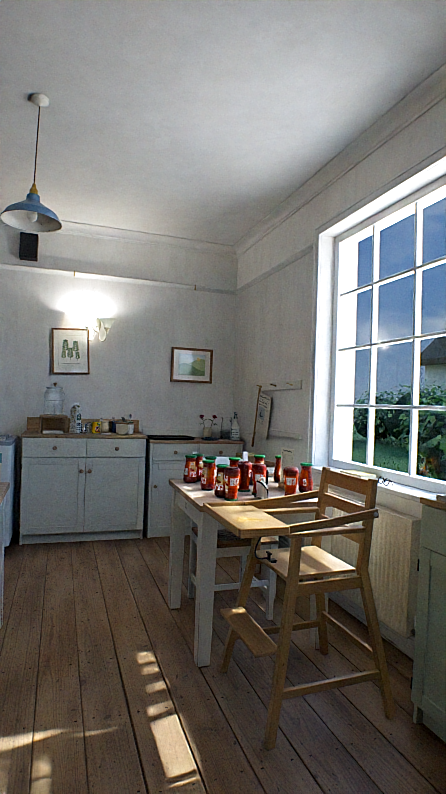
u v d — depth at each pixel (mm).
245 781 1412
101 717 1689
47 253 4129
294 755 1532
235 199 3562
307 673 2036
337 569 1778
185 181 3293
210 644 2066
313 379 3175
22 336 4062
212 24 1866
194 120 2554
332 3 1733
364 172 2725
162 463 4070
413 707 1802
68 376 4193
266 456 3897
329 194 3094
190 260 4572
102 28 1899
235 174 3164
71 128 2659
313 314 3207
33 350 4093
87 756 1490
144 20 1853
